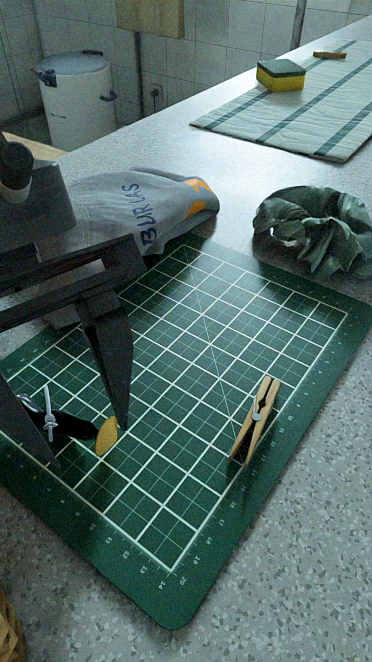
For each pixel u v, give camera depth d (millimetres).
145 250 396
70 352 346
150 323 369
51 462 259
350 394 321
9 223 160
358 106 743
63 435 293
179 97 2594
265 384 310
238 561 241
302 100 769
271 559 242
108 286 265
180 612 221
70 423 273
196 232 474
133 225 400
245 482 270
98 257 292
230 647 213
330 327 367
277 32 2072
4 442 289
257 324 369
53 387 321
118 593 230
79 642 215
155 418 303
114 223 409
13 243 163
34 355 344
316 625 220
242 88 825
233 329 365
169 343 353
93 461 280
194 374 330
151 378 328
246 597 228
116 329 258
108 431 271
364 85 829
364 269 412
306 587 232
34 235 166
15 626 209
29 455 283
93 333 294
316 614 223
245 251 449
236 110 733
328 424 303
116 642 215
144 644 214
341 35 1135
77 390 320
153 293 397
